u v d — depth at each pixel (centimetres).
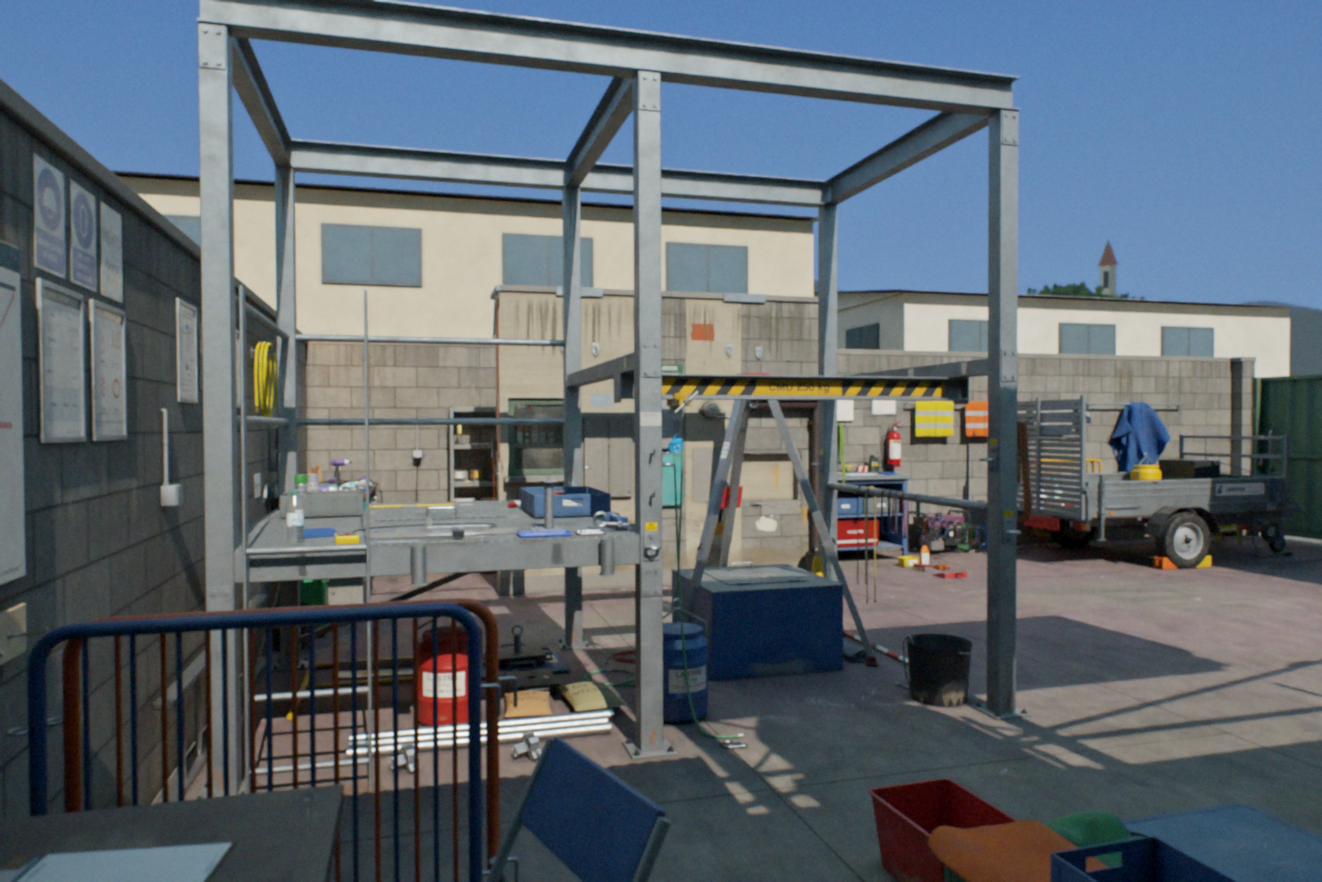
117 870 135.0
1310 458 1051.6
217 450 335.1
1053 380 1052.0
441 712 413.5
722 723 421.4
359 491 488.9
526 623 636.5
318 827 150.3
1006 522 429.2
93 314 274.0
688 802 333.2
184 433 386.5
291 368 518.0
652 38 381.4
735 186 595.3
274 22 342.1
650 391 380.4
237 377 500.6
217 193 333.5
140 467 323.8
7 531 212.9
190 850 141.3
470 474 870.3
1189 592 743.8
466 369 867.4
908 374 508.3
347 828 312.7
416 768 206.6
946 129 476.7
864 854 292.4
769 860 288.6
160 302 351.5
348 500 459.4
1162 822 314.6
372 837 305.8
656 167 379.4
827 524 613.0
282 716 434.0
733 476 563.3
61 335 250.1
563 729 401.7
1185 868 203.6
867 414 986.4
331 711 441.3
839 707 444.6
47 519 241.3
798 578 526.2
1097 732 407.2
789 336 808.1
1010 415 429.6
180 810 157.2
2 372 211.0
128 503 309.8
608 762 373.1
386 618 198.7
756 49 393.0
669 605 698.2
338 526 418.0
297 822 152.3
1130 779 353.2
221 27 332.3
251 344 549.4
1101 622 632.7
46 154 242.9
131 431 313.9
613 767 367.6
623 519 397.4
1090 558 933.9
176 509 372.4
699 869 282.9
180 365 376.0
